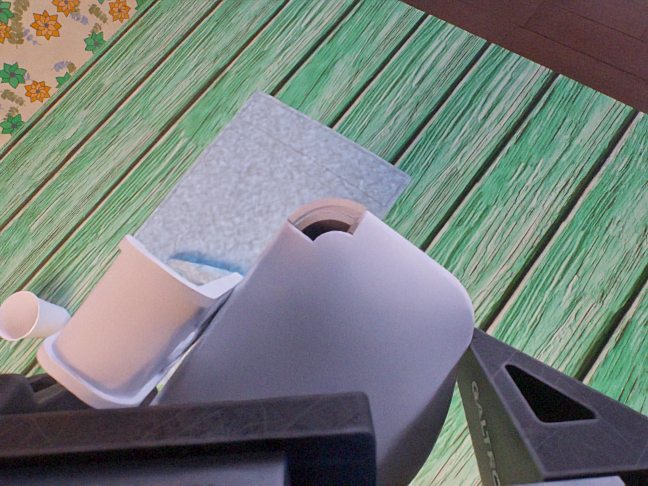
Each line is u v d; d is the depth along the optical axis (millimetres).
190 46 782
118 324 61
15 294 587
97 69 804
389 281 97
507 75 653
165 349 64
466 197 602
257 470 52
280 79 723
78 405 81
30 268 685
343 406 57
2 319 585
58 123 776
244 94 726
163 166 706
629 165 577
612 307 525
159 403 95
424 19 714
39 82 770
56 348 61
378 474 97
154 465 53
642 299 522
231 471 52
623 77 1428
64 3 727
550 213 575
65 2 727
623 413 82
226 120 714
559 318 531
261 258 99
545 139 610
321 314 93
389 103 672
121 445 53
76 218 701
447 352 101
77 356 61
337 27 739
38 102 789
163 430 55
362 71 700
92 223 693
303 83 712
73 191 720
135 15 834
